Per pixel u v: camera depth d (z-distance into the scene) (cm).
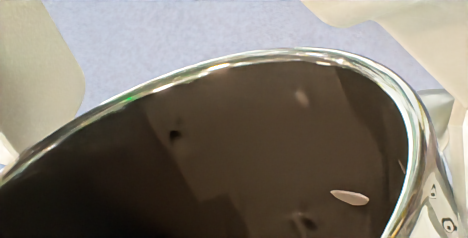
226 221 16.1
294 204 15.6
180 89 15.0
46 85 15.3
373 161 13.6
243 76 14.5
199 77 14.8
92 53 42.9
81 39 43.3
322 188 15.1
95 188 15.4
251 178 15.6
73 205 15.3
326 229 15.6
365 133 13.3
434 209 9.7
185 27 40.8
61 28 44.0
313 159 14.8
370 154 13.5
